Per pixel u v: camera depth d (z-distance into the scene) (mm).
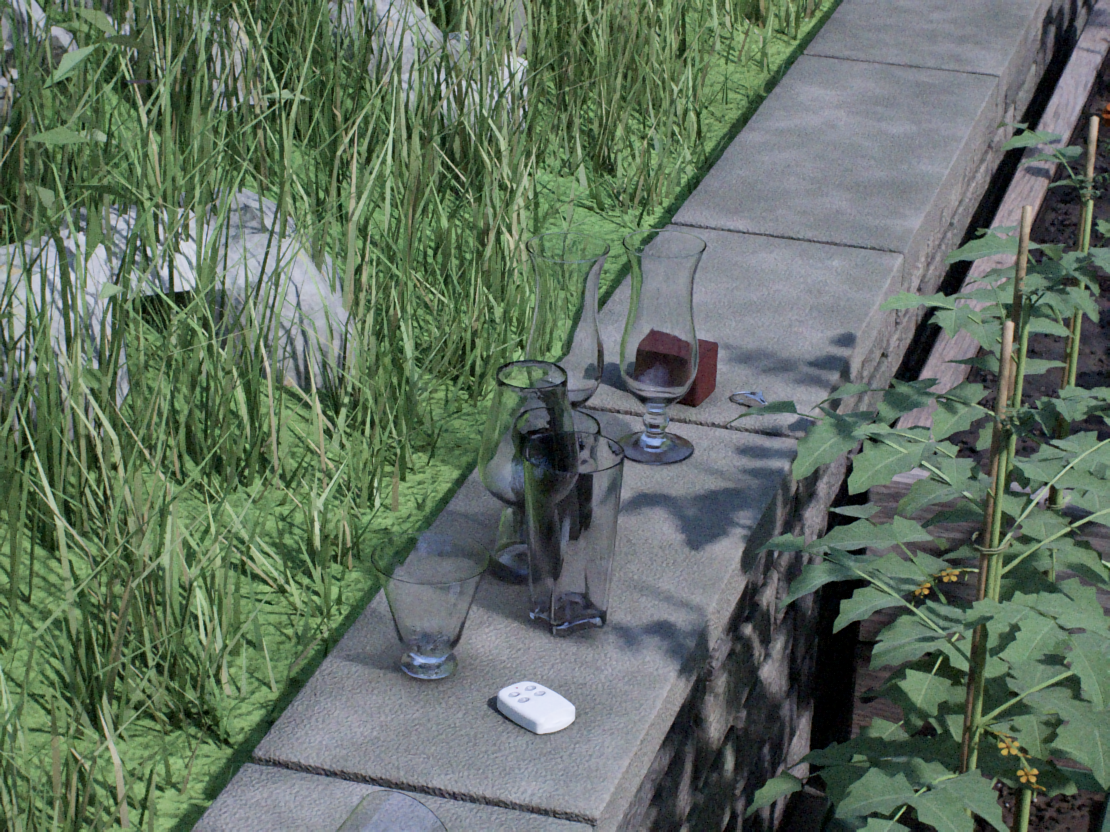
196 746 2243
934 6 4161
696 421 2764
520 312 3042
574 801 2110
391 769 2144
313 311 2795
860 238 3244
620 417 2760
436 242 3066
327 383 2816
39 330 2329
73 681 2299
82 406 2459
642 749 2213
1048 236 3795
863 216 3313
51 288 2564
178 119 2738
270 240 2745
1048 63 4634
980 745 2320
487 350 2920
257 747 2169
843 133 3597
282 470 2646
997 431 2128
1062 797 3018
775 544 2253
